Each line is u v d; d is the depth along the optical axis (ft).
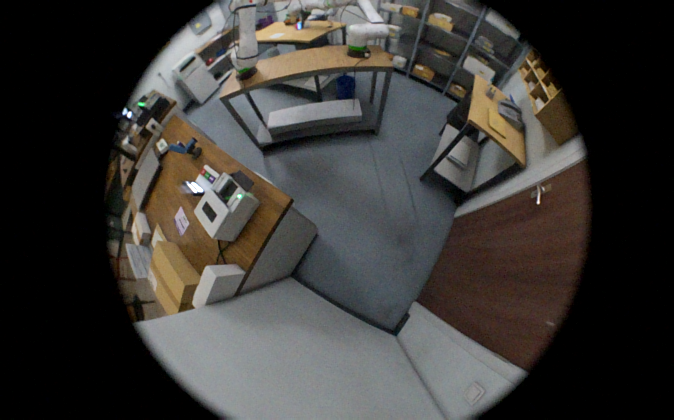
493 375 0.878
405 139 5.627
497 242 2.461
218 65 6.574
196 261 1.945
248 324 1.528
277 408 0.643
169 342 0.530
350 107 4.994
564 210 1.077
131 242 4.549
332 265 4.622
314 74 3.049
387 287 4.454
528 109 2.276
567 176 1.086
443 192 5.136
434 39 4.752
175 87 4.895
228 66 7.237
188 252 1.975
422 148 5.543
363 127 5.208
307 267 4.605
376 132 5.492
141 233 1.764
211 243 2.023
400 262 4.624
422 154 5.480
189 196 2.214
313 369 1.390
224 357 0.852
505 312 1.457
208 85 6.066
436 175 5.285
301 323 2.325
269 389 0.811
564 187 1.137
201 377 0.498
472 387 0.967
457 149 4.558
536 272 1.274
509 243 2.116
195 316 1.016
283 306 2.519
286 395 0.835
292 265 3.971
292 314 2.442
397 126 5.774
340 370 1.580
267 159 5.465
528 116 2.277
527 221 1.851
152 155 2.295
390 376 1.794
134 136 2.545
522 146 2.298
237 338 1.193
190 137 2.567
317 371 1.384
